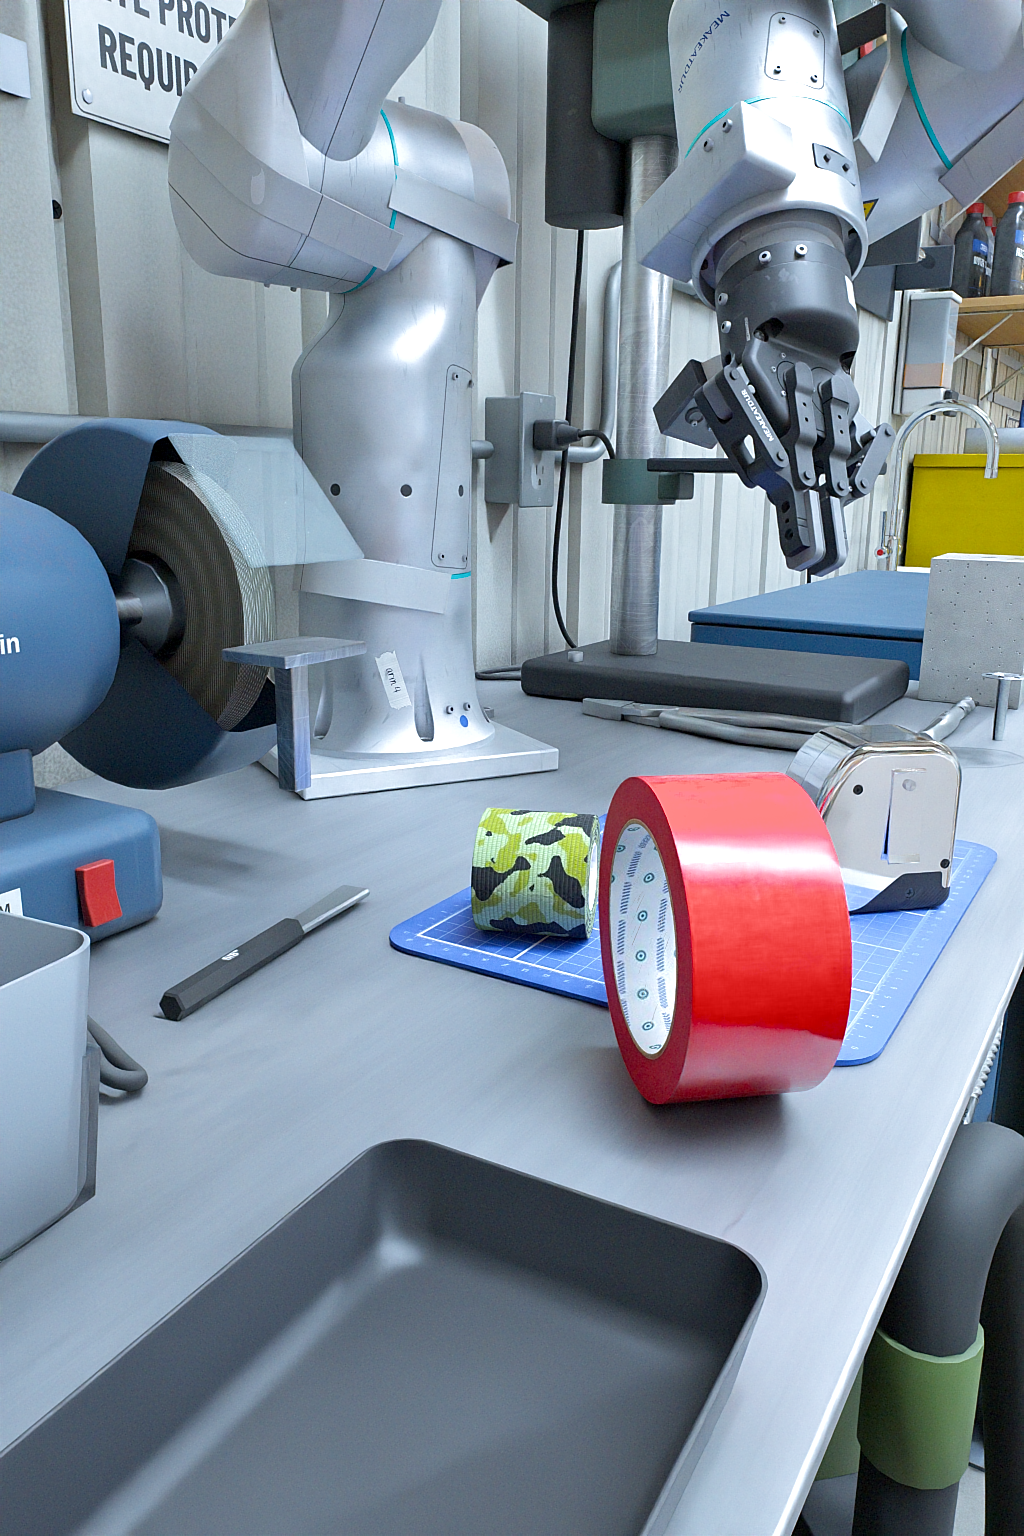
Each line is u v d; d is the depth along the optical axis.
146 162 0.766
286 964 0.489
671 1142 0.362
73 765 0.781
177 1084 0.392
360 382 0.734
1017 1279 0.742
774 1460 0.245
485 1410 0.255
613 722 0.983
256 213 0.658
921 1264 0.663
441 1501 0.232
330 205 0.677
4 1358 0.270
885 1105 0.385
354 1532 0.225
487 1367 0.267
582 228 1.114
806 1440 0.250
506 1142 0.361
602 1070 0.405
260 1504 0.231
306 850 0.638
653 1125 0.371
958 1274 0.656
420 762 0.770
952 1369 0.662
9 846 0.467
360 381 0.733
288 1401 0.257
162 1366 0.240
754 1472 0.242
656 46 0.963
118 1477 0.229
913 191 0.698
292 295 0.900
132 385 0.781
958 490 2.690
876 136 0.649
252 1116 0.373
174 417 0.815
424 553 0.769
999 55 0.631
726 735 0.909
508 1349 0.273
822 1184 0.341
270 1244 0.270
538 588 1.295
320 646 0.554
